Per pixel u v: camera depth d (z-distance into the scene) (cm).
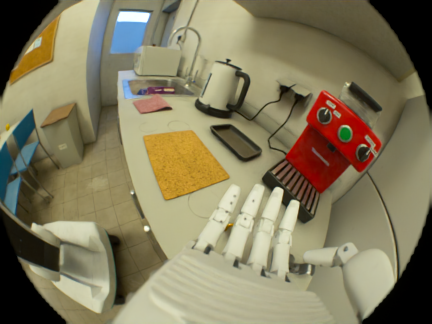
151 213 16.9
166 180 21.9
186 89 74.3
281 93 43.1
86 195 76.6
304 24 24.2
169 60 84.0
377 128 18.4
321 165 25.2
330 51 23.2
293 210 9.5
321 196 33.3
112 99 192.7
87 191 79.6
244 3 27.5
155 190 20.0
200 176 25.1
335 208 32.5
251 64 53.8
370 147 10.0
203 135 37.0
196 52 63.8
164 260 69.9
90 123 104.6
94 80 106.3
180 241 15.3
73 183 75.2
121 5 58.1
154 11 106.6
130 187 104.0
